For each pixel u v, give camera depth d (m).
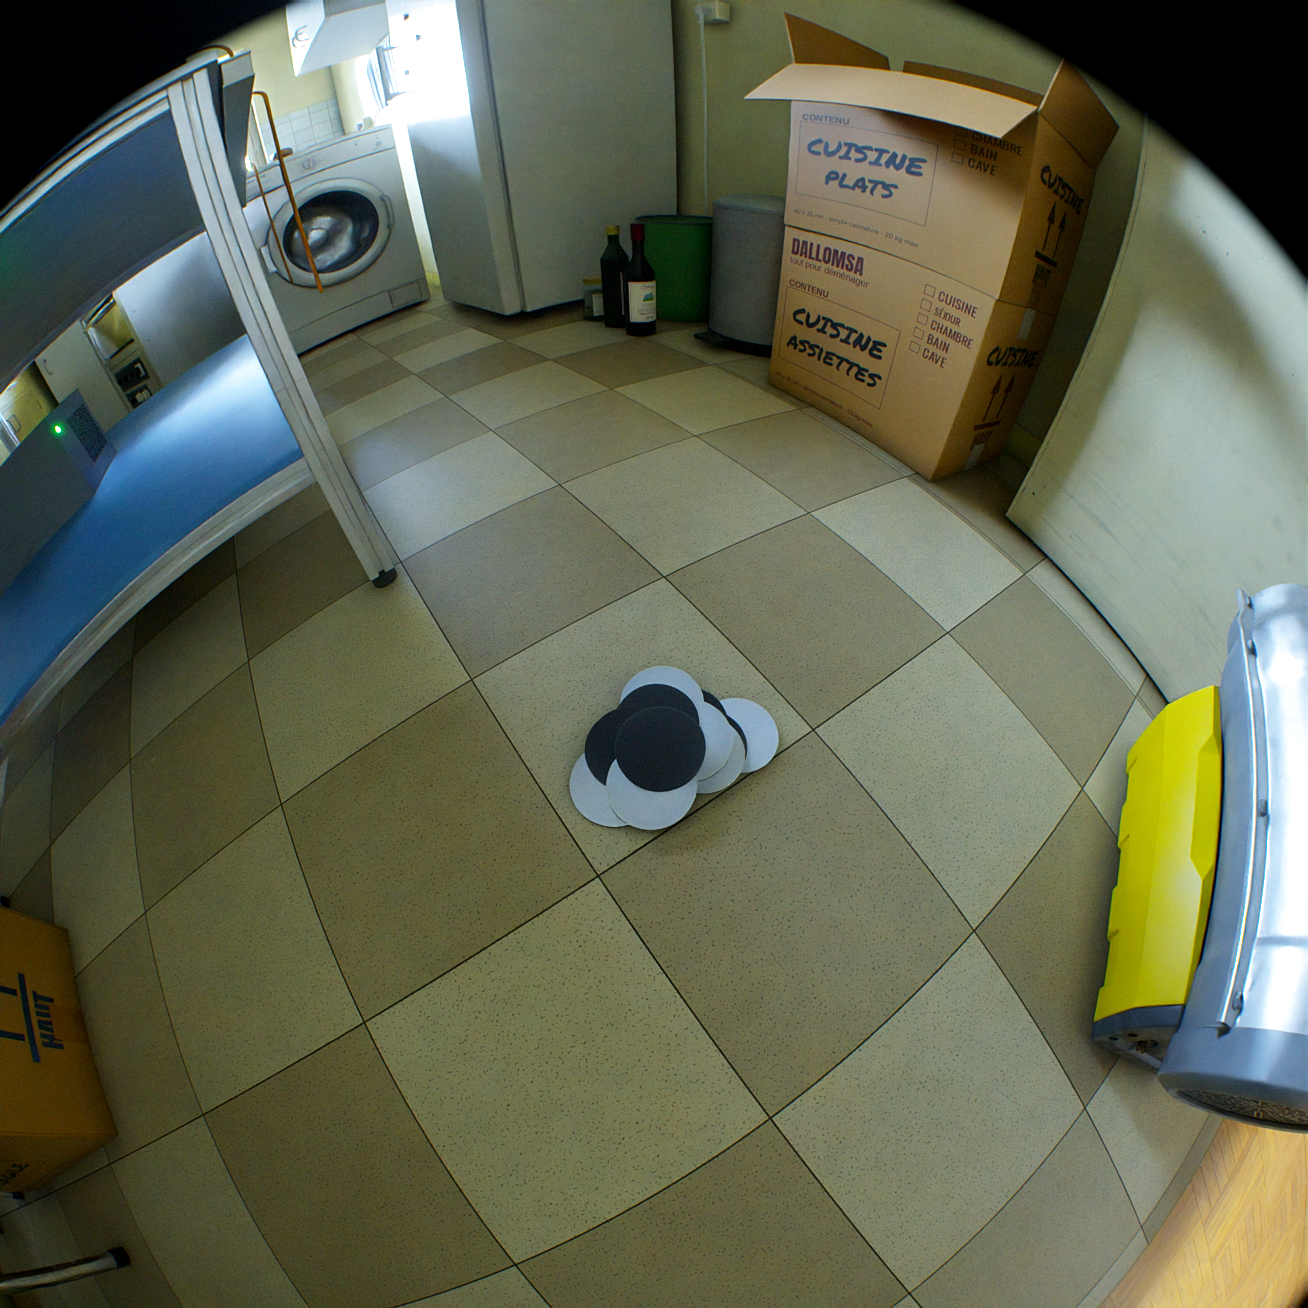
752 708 0.494
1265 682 0.199
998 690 0.502
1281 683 0.178
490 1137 0.354
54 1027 0.314
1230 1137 0.228
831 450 0.697
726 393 0.784
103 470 0.536
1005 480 0.692
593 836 0.455
